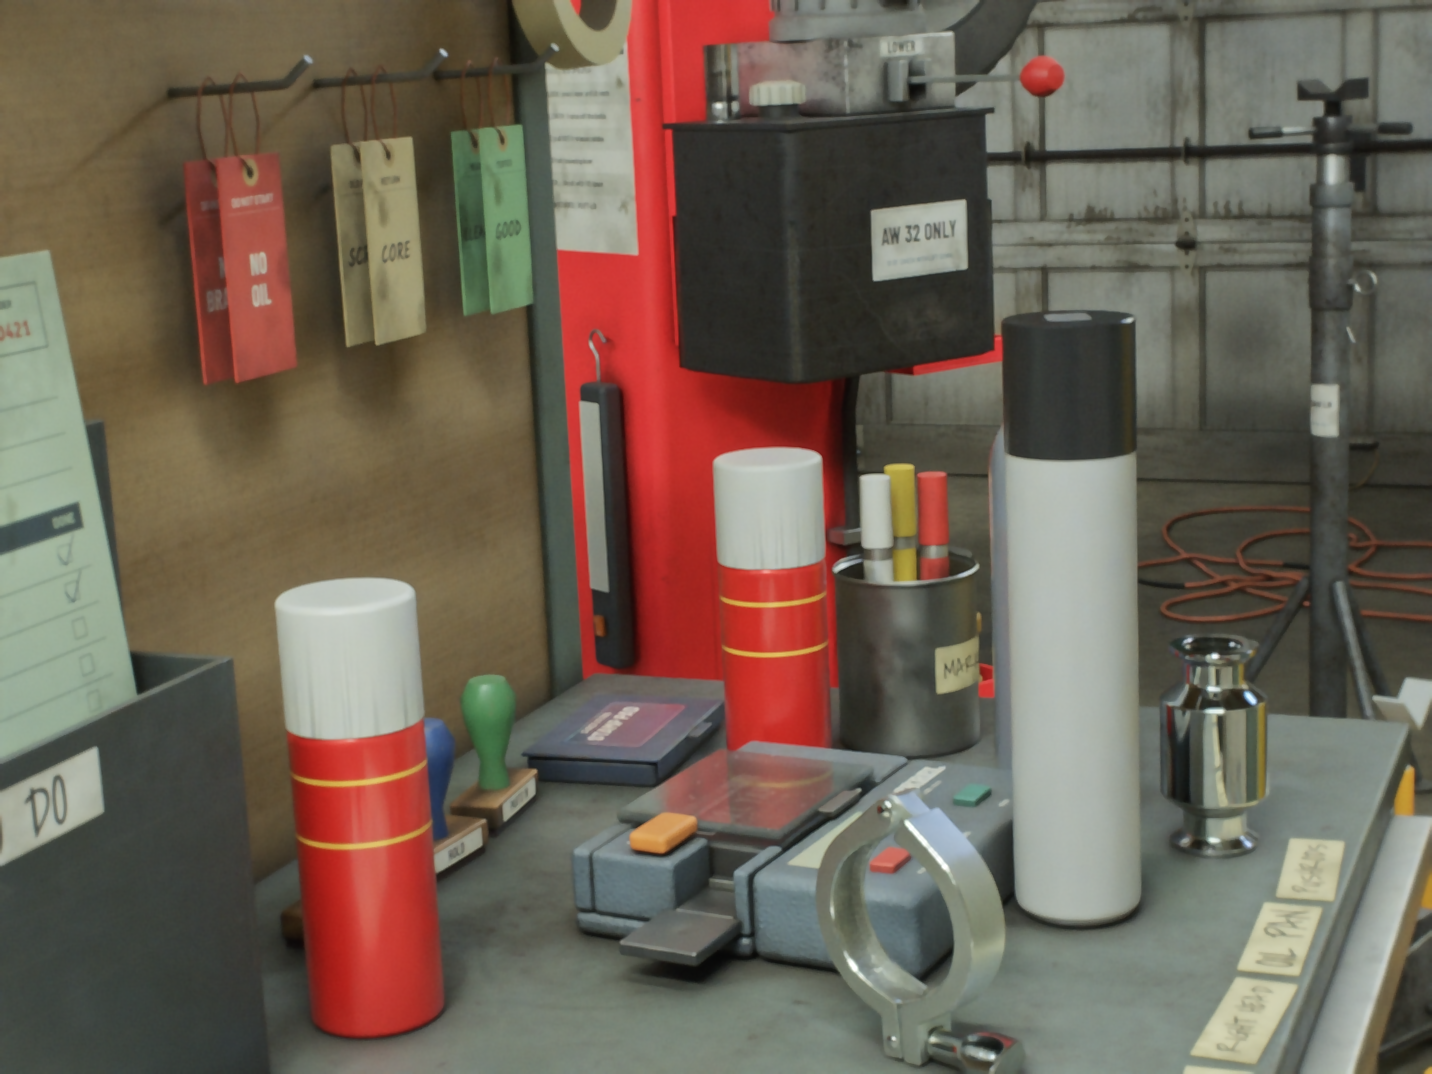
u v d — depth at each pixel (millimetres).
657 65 2494
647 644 2638
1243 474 6811
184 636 1057
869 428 7204
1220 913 1011
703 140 2411
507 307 1256
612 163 2539
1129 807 993
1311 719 1280
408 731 910
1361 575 5628
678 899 993
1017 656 988
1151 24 6651
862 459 7230
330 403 1164
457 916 1049
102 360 995
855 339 2397
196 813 834
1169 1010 915
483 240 1263
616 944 1008
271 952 1018
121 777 793
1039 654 977
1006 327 962
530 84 1342
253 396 1101
